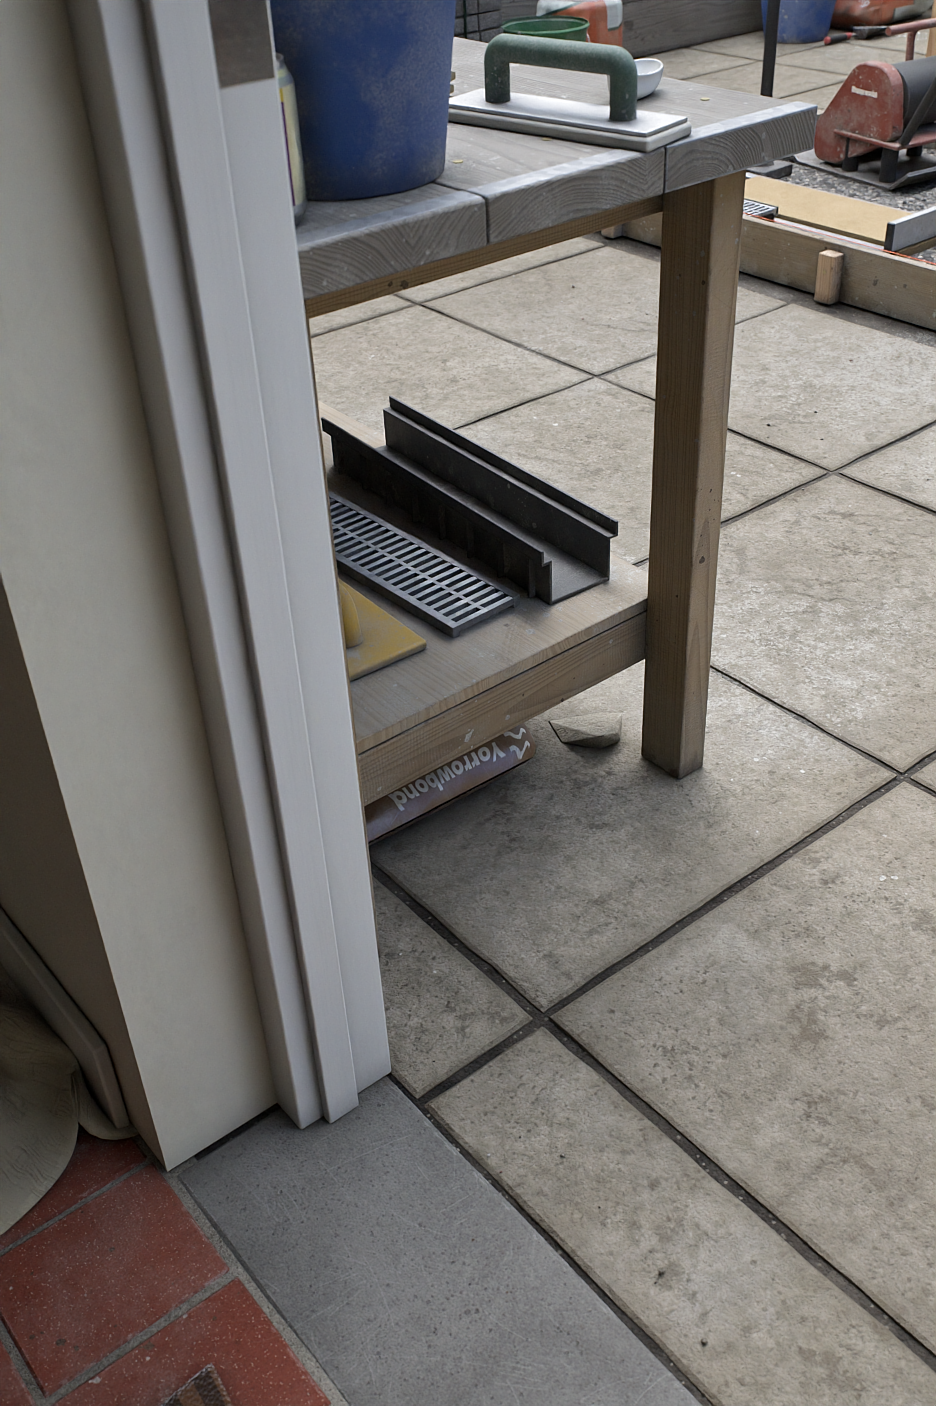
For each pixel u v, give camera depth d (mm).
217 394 898
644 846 1645
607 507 2347
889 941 1502
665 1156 1295
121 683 1019
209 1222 1258
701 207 1338
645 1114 1339
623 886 1591
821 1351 1135
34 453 895
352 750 1143
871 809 1686
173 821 1111
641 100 1312
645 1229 1233
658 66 1334
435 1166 1294
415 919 1560
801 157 3891
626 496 2377
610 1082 1372
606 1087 1362
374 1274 1207
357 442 1867
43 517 919
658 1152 1298
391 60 1016
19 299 845
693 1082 1361
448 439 1891
